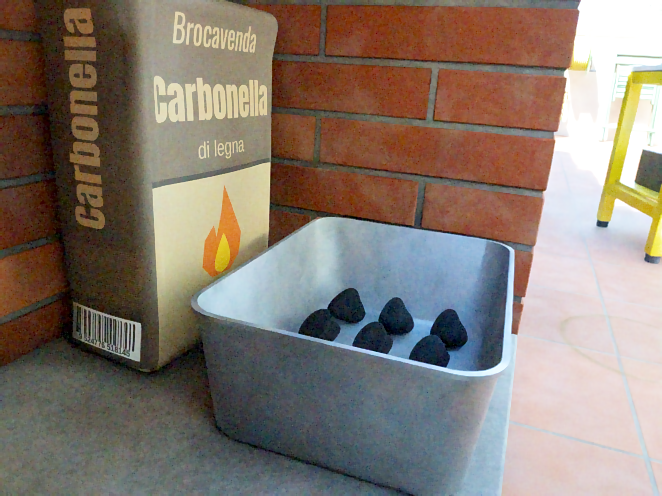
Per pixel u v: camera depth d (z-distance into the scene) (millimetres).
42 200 513
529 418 616
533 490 504
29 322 524
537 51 540
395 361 327
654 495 504
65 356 522
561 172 2571
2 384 469
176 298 507
